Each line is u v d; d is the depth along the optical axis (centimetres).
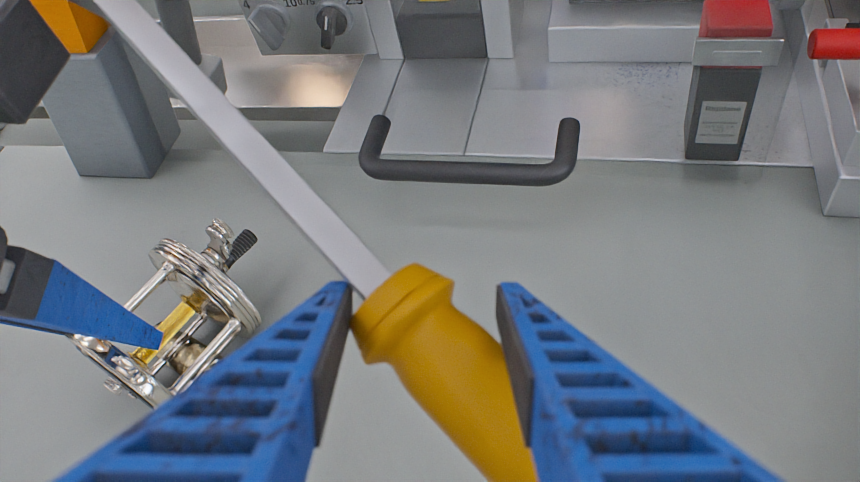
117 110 40.4
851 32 31.0
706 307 32.8
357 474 30.2
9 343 38.4
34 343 38.1
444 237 38.2
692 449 8.5
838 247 33.7
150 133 44.3
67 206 45.3
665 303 33.3
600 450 8.6
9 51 17.6
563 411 9.0
